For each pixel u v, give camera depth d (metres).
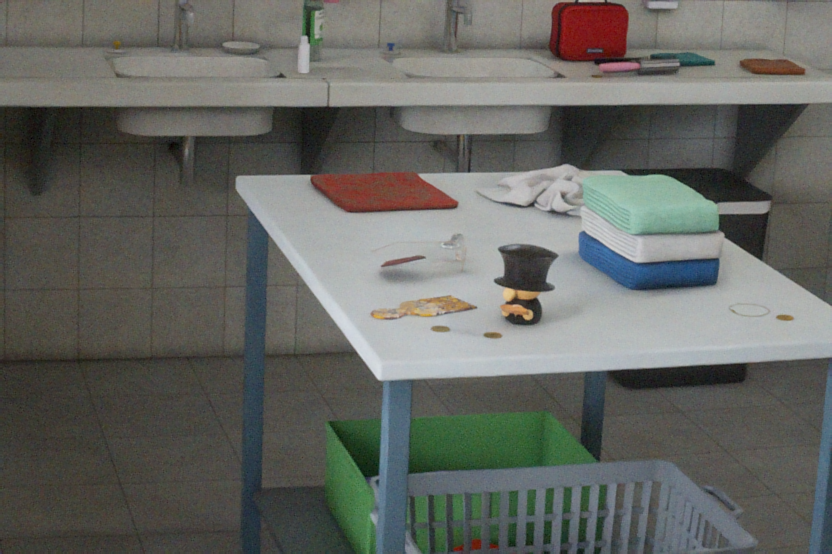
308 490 4.055
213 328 5.528
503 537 3.540
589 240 3.483
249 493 4.030
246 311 3.992
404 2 5.549
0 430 4.852
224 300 5.526
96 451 4.768
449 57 5.459
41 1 5.258
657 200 3.363
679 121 5.842
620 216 3.348
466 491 3.514
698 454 4.997
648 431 5.148
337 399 5.262
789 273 6.023
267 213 3.704
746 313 3.235
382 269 3.358
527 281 3.096
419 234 3.619
